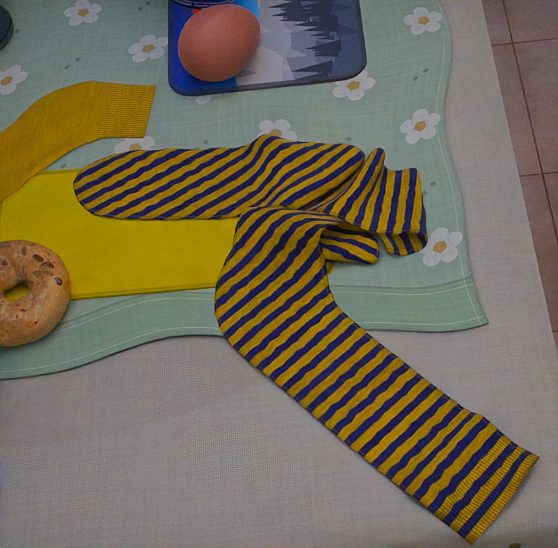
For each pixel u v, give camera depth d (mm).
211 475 849
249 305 923
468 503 820
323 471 844
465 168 990
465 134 1010
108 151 1026
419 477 829
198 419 875
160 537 827
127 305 934
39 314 906
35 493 852
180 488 845
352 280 933
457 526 815
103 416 882
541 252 1935
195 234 966
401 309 913
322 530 822
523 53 2186
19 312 905
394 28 1085
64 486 853
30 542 832
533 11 2245
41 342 921
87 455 866
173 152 1010
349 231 952
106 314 931
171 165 1005
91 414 884
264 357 897
